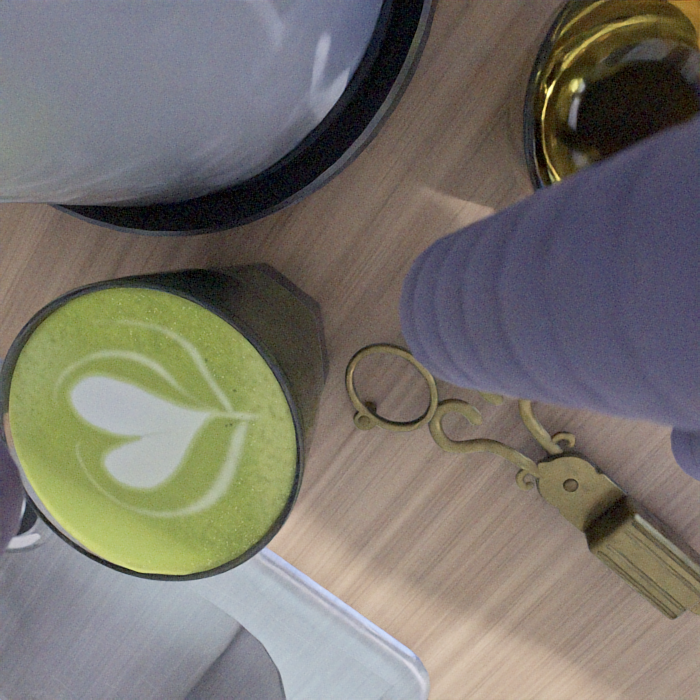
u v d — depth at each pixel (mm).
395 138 241
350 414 273
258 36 138
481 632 291
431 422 257
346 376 256
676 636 278
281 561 296
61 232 270
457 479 274
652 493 263
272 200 232
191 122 143
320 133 223
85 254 271
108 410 187
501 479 271
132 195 176
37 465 196
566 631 285
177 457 188
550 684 293
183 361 180
